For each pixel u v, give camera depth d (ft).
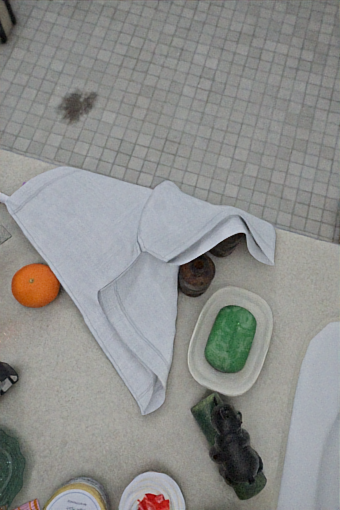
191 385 1.607
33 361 1.608
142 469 1.512
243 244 1.798
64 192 1.731
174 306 1.655
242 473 1.351
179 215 1.670
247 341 1.582
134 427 1.552
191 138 5.238
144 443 1.538
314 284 1.757
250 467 1.356
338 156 5.254
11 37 5.572
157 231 1.646
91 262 1.683
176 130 5.264
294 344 1.675
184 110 5.361
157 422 1.561
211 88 5.486
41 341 1.632
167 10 5.848
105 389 1.588
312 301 1.734
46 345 1.629
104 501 1.390
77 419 1.552
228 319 1.594
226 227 1.489
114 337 1.642
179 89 5.457
